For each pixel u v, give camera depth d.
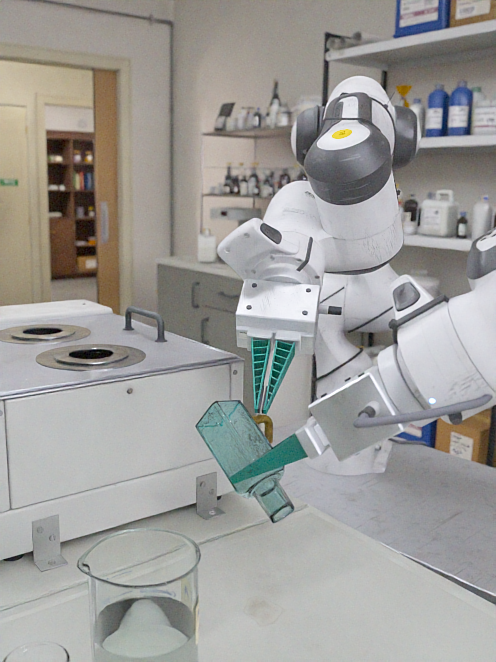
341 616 0.702
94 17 4.757
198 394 0.889
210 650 0.646
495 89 3.102
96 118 4.950
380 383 0.543
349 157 0.770
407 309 0.566
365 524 1.175
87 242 10.252
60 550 0.805
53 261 9.633
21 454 0.758
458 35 2.714
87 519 0.822
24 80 6.232
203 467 0.914
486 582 1.003
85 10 4.711
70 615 0.694
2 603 0.706
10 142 5.944
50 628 0.673
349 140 0.777
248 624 0.686
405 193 3.573
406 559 0.808
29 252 6.210
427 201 2.983
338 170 0.774
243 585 0.755
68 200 9.777
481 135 2.684
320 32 3.932
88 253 10.291
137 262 5.285
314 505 1.243
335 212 0.814
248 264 0.820
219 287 3.682
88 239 10.253
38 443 0.768
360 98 0.915
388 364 0.549
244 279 0.837
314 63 3.997
